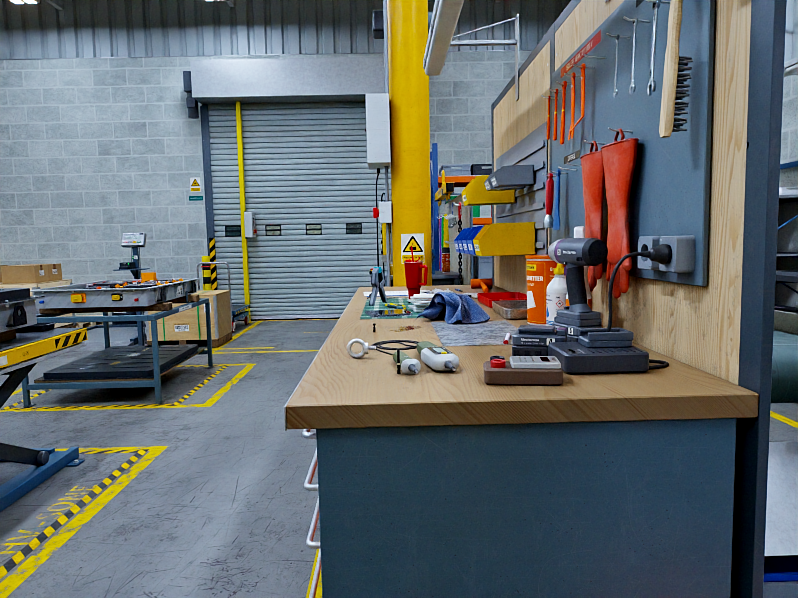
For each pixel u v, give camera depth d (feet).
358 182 28.258
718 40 3.379
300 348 21.082
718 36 3.378
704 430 3.131
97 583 6.599
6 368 8.345
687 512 3.173
